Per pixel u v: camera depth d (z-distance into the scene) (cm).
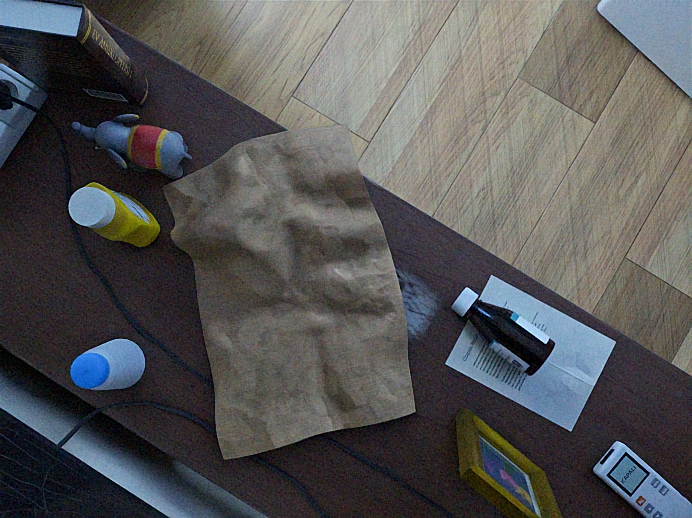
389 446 79.1
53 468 49.6
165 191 81.3
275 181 80.2
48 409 84.2
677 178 133.0
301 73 134.2
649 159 133.2
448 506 78.6
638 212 132.3
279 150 81.8
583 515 78.6
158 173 81.7
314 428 76.5
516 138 133.4
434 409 79.5
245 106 82.5
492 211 132.1
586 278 131.1
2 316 80.1
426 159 132.9
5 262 80.6
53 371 79.6
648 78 134.6
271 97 133.7
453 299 80.6
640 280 131.2
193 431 79.1
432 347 80.2
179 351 79.9
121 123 74.6
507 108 133.9
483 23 135.3
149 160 74.2
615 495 78.8
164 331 80.1
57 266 80.6
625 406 79.7
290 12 135.2
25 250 80.8
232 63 134.2
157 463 88.8
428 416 79.5
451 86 134.2
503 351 75.7
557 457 79.2
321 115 133.5
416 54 134.7
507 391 79.7
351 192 80.7
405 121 133.5
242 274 78.7
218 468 78.8
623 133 133.6
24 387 86.3
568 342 80.3
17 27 61.2
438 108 133.8
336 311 80.1
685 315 130.7
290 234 79.7
